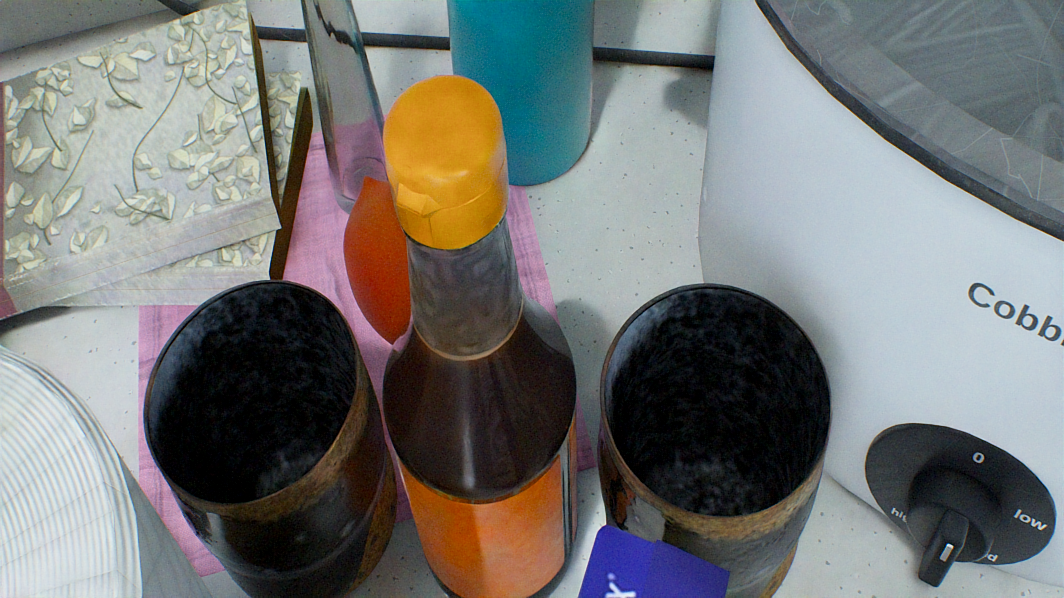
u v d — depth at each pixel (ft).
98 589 0.522
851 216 1.041
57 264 1.521
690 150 1.730
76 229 1.544
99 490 0.552
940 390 1.094
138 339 1.589
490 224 0.843
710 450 1.388
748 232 1.242
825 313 1.161
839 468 1.312
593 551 0.807
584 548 1.379
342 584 1.252
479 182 0.801
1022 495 1.127
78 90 1.644
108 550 0.533
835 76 0.962
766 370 1.228
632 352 1.191
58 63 1.665
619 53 1.829
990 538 1.144
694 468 1.394
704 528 1.048
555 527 1.187
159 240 1.540
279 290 1.220
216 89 1.626
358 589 1.366
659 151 1.732
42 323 1.621
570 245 1.641
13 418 0.579
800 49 0.990
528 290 1.596
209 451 1.289
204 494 1.259
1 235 1.549
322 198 1.715
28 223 1.554
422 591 1.360
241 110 1.610
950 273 0.983
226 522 1.092
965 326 1.012
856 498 1.393
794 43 0.995
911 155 0.929
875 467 1.241
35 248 1.535
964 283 0.979
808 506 1.107
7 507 0.549
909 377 1.114
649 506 1.071
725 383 1.292
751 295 1.174
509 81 1.527
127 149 1.597
